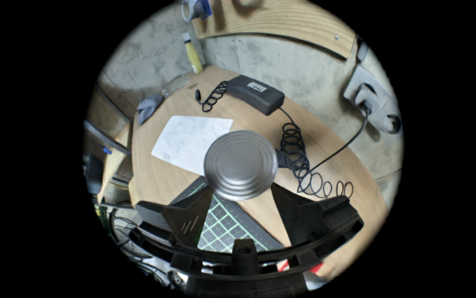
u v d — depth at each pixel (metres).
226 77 0.373
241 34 0.209
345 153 0.185
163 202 0.181
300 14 0.064
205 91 0.341
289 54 0.175
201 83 0.379
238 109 0.275
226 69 0.416
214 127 0.255
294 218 0.065
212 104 0.292
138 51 0.192
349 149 0.187
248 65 0.308
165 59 0.338
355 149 0.175
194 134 0.253
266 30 0.143
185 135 0.256
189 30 0.283
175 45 0.312
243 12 0.119
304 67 0.174
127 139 0.311
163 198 0.186
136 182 0.208
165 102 0.362
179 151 0.236
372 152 0.125
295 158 0.200
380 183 0.109
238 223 0.154
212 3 0.109
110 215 0.284
